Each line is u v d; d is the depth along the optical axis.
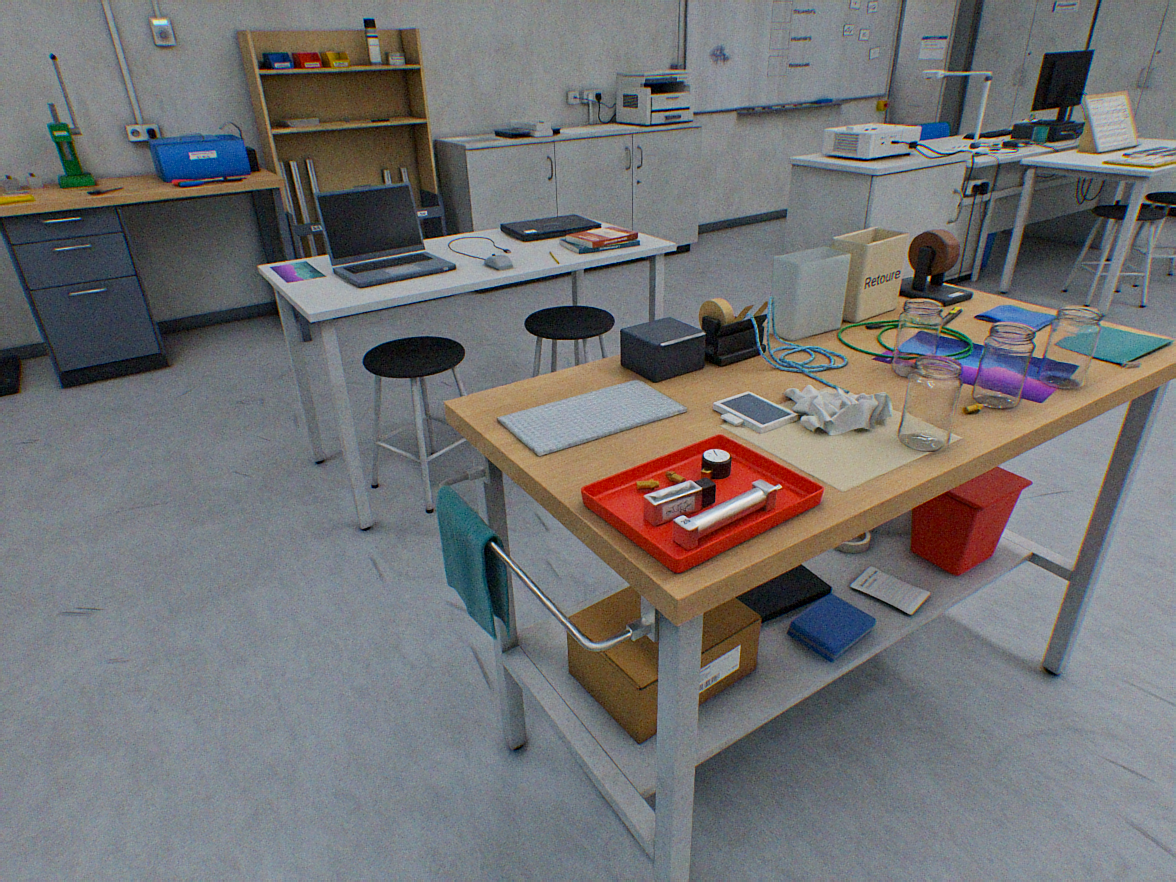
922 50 8.057
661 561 0.889
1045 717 1.733
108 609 2.159
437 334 4.159
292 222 4.113
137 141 3.891
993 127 7.132
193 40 3.861
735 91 5.811
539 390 1.353
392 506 2.602
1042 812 1.524
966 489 1.648
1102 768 1.612
